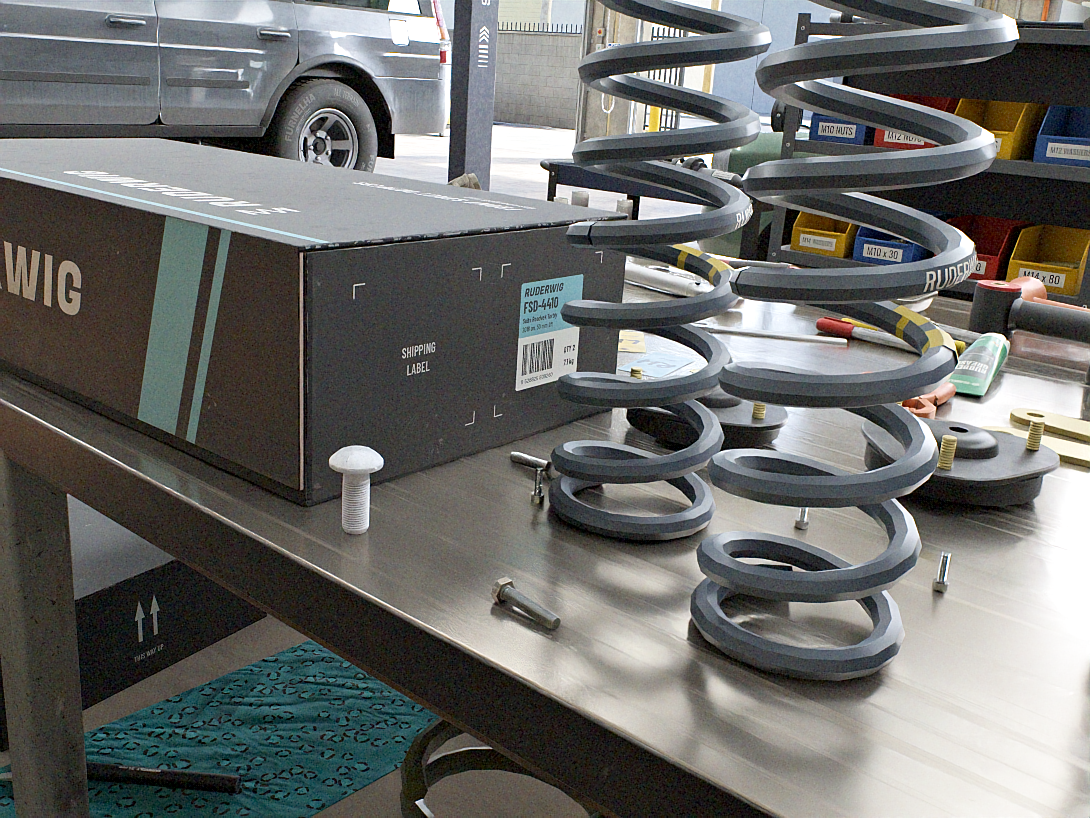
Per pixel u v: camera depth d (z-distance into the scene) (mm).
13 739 982
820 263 2781
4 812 1347
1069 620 603
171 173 938
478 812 1407
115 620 1577
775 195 485
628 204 1758
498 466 776
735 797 437
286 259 639
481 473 760
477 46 6303
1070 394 1074
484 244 751
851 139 2699
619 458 744
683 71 20756
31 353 871
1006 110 2668
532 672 514
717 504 734
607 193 10797
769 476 505
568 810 1422
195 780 1400
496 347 787
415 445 745
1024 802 443
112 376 795
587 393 649
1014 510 759
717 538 575
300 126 6459
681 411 719
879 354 1185
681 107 675
